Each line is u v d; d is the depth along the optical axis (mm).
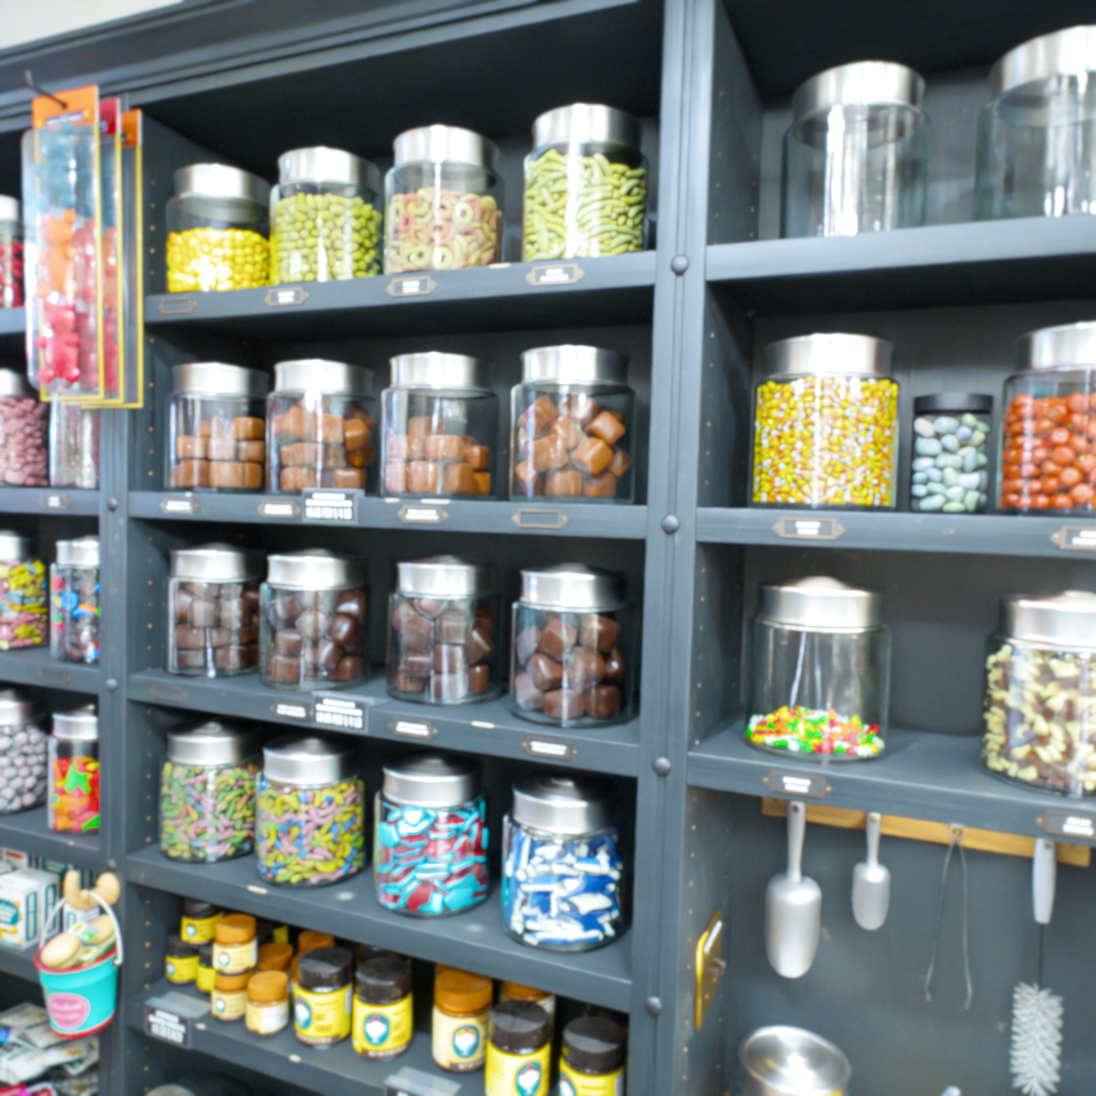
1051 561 1197
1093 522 909
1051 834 934
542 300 1265
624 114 1165
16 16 1960
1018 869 1226
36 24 1936
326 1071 1322
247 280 1431
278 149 1571
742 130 1204
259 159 1620
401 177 1329
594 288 1115
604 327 1437
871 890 1246
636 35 1157
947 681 1253
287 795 1361
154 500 1419
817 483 1042
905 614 1272
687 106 1059
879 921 1250
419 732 1236
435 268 1238
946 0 1059
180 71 1353
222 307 1351
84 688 1496
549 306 1302
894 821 1271
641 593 1427
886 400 1052
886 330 1269
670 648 1088
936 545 968
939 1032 1273
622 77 1271
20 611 1666
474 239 1253
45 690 1985
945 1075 1272
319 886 1378
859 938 1312
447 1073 1319
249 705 1356
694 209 1057
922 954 1278
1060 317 1183
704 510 1068
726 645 1263
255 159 1621
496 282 1167
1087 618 941
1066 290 1127
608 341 1435
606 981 1139
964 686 1245
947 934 1264
